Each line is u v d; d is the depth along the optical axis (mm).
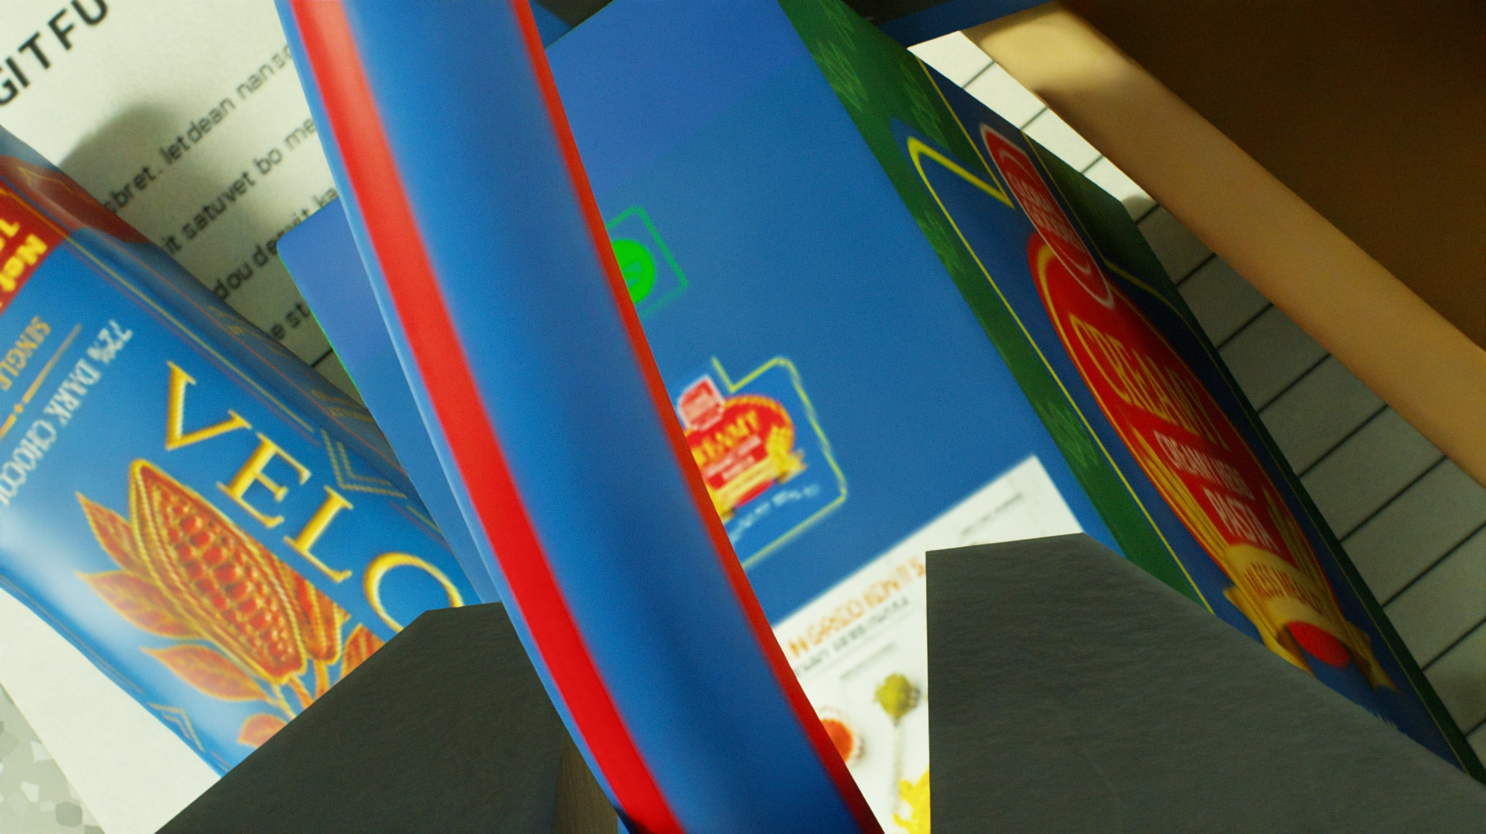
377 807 102
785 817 101
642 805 100
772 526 274
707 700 99
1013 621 106
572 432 95
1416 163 386
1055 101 343
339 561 396
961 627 106
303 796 103
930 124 307
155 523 401
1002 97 406
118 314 405
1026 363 277
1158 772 98
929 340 272
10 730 430
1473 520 391
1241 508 338
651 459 97
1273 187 335
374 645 394
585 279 95
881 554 272
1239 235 335
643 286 278
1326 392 396
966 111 332
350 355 283
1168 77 396
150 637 400
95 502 403
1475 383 326
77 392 405
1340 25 390
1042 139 405
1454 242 383
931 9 337
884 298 273
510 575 97
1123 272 365
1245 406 390
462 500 97
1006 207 318
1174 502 303
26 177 415
